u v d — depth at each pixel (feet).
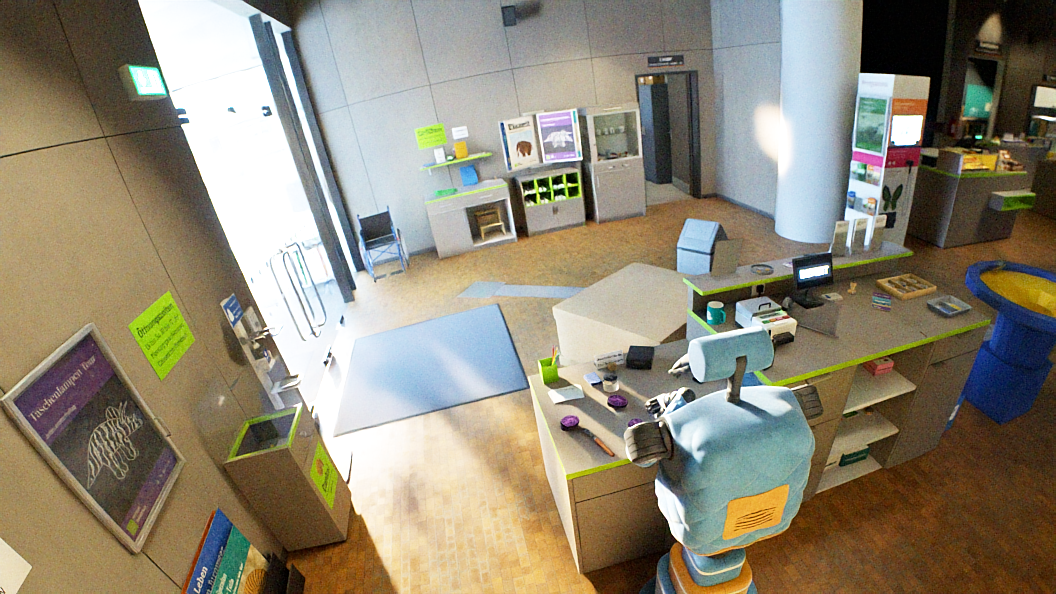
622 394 7.063
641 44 19.074
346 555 8.513
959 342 6.042
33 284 3.903
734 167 21.588
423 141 20.292
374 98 18.769
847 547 6.684
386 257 23.253
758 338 3.579
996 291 7.195
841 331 6.350
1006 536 5.883
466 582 7.660
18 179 3.694
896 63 26.752
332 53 17.234
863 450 7.699
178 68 15.461
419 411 11.956
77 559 3.865
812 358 5.947
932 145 26.689
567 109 20.509
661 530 7.060
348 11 16.329
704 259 12.476
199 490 6.457
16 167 3.657
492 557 8.001
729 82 19.370
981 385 8.079
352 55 17.465
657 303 10.947
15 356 3.575
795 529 7.216
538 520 8.504
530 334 14.289
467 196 20.418
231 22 12.512
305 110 18.221
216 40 13.855
